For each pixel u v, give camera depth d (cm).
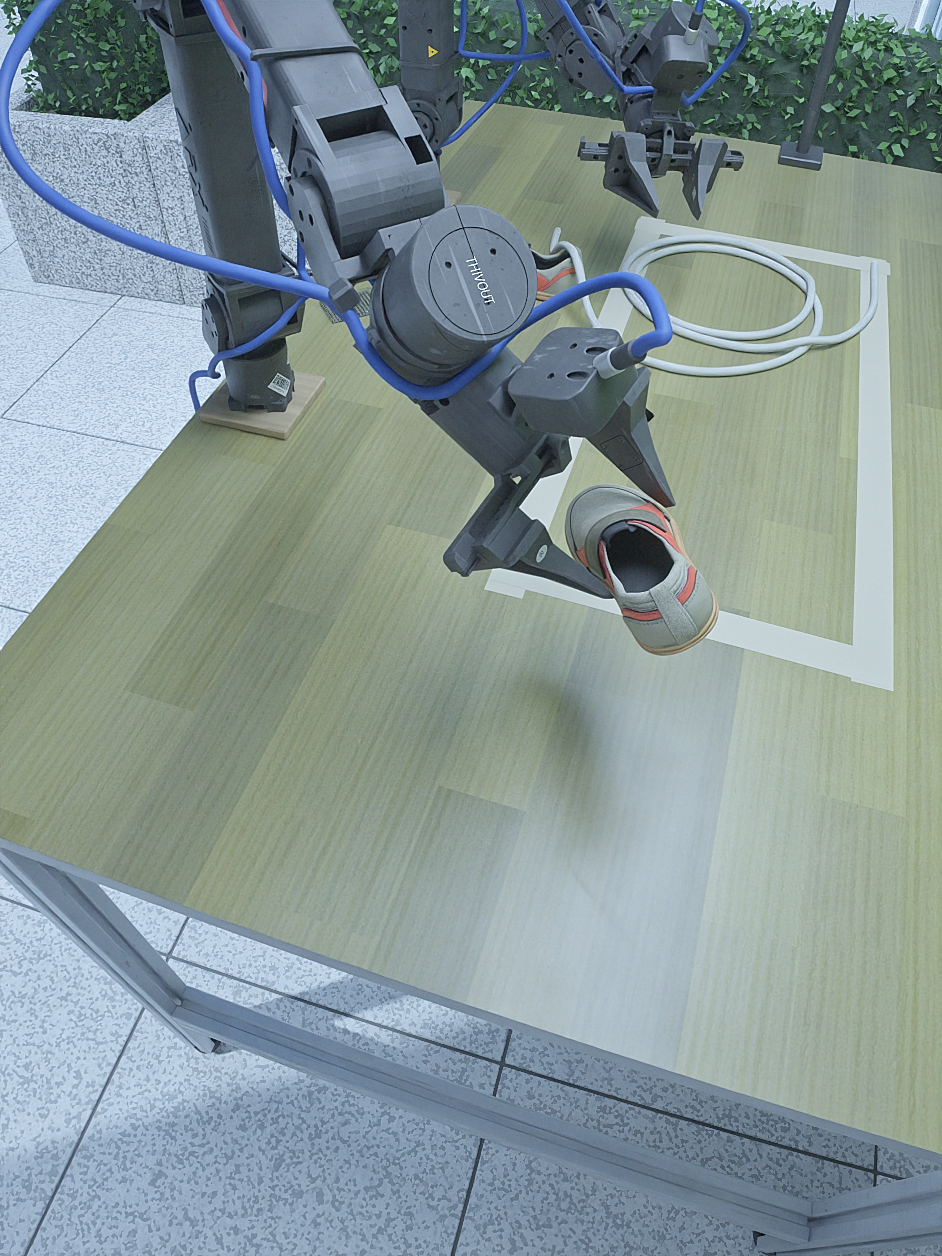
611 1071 115.6
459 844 54.8
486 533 45.8
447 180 113.8
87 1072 114.4
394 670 63.2
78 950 124.9
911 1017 48.1
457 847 54.7
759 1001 48.8
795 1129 111.0
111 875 53.1
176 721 60.3
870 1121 44.8
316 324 91.6
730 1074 46.3
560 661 63.9
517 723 60.5
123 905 129.3
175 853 54.1
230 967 123.9
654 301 35.9
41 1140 109.0
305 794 56.9
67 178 212.4
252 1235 103.0
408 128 42.5
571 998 48.9
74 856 53.9
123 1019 118.9
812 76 161.4
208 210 63.1
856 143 168.1
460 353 39.8
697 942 50.9
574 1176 107.6
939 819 56.0
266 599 67.4
